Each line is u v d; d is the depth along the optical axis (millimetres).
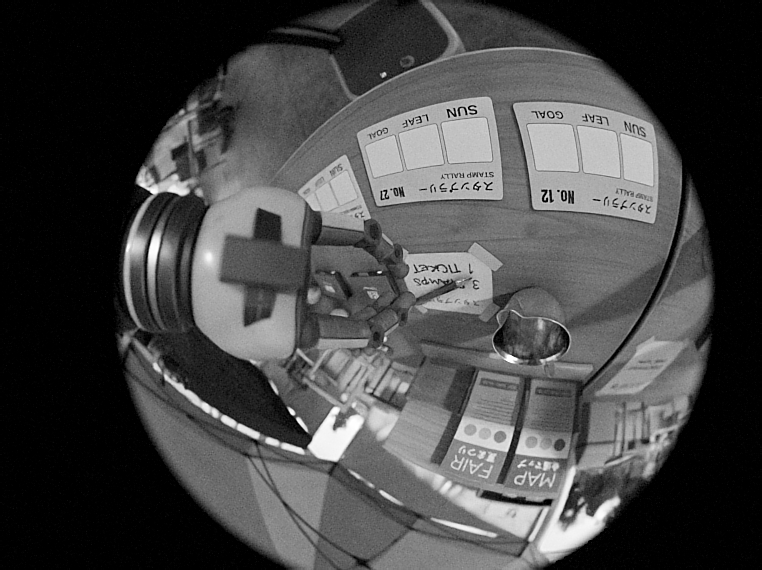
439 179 153
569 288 156
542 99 57
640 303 99
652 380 110
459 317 276
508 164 115
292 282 52
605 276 120
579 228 114
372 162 166
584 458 651
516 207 138
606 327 148
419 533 839
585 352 190
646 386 126
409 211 194
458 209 168
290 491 809
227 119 579
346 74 291
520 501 844
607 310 137
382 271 282
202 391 820
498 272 194
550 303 138
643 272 83
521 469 158
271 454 1026
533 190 118
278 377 3490
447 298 260
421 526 933
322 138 160
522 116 77
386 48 190
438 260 223
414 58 217
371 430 2272
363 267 303
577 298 156
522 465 163
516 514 645
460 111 97
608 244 102
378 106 114
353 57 224
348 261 311
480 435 233
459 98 88
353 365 3381
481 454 205
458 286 222
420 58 214
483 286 216
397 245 154
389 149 148
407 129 126
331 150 170
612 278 115
